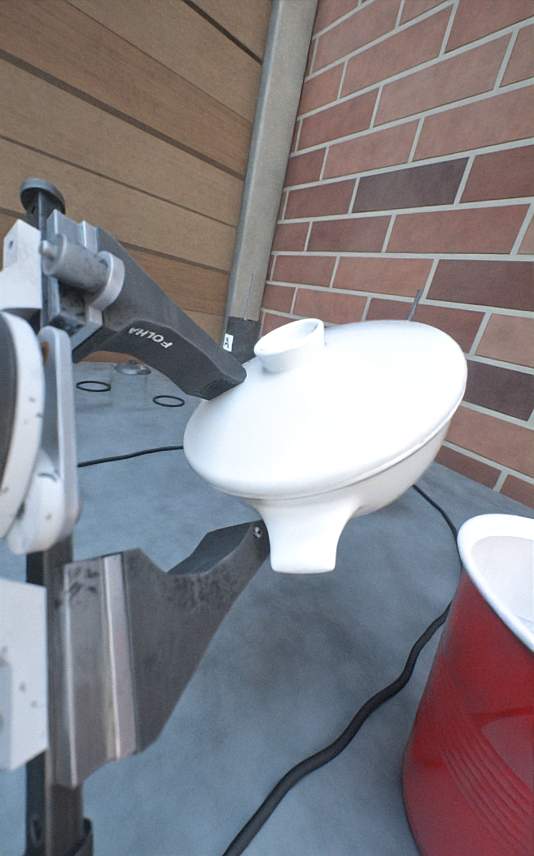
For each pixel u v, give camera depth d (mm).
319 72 727
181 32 620
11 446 58
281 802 130
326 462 107
